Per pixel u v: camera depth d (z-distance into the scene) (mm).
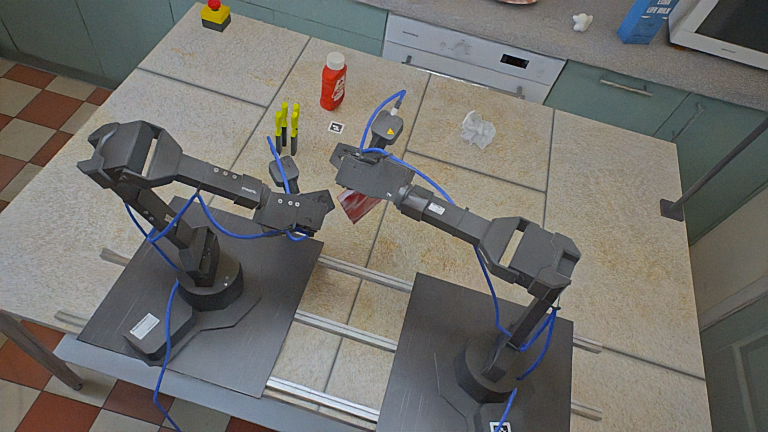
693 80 1539
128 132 731
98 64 2191
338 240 1227
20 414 1582
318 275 1165
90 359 1483
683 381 1143
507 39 1580
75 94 2362
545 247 720
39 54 2236
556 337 1131
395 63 1649
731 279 1877
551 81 1686
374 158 868
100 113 1351
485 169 1433
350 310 1126
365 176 779
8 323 1227
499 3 1637
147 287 1063
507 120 1565
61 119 2266
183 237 906
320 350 1064
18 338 1268
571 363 1100
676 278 1306
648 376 1137
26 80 2368
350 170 786
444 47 1684
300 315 1085
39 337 1719
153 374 1483
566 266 721
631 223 1392
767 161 1747
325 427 1464
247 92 1475
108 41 2069
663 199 1446
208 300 1004
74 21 2031
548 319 763
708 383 1865
